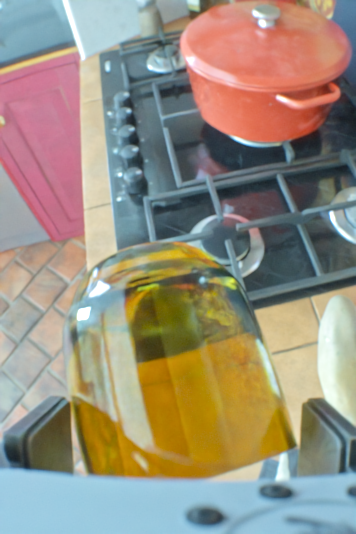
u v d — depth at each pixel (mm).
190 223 585
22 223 1555
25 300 1575
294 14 548
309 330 488
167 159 657
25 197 1434
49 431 107
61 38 957
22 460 91
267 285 521
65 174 1380
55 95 1099
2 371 1429
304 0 877
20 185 1375
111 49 885
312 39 507
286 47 498
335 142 636
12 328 1516
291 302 511
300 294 508
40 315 1531
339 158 592
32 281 1622
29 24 1046
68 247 1679
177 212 598
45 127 1187
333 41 509
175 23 917
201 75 525
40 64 994
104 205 634
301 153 631
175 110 722
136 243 579
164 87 764
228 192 606
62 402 124
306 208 575
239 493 57
